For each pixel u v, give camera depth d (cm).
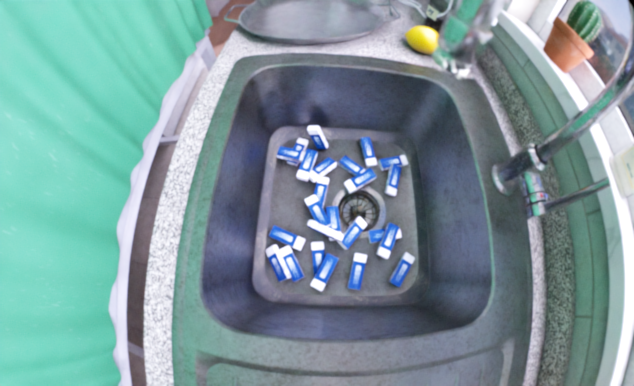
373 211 44.2
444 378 16.7
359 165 44.4
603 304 7.5
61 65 12.2
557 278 16.8
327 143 47.4
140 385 76.4
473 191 26.0
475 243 24.6
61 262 15.2
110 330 22.0
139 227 114.5
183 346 18.1
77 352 13.3
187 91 147.6
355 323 24.7
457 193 30.0
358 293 36.5
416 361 17.4
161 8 28.9
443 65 10.0
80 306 18.0
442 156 34.6
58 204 16.5
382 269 38.2
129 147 30.4
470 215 26.4
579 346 9.0
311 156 42.7
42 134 12.0
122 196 30.0
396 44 35.3
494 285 19.6
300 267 38.6
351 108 40.9
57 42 9.8
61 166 16.3
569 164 17.2
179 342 18.2
